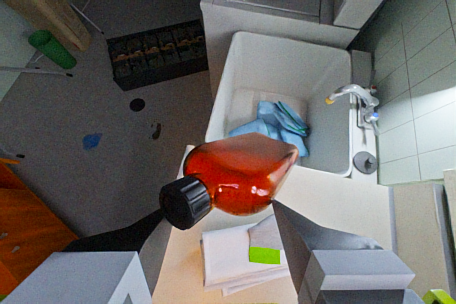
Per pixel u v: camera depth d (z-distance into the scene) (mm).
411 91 480
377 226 436
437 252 340
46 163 1379
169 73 1574
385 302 64
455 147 358
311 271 75
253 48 754
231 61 723
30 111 1511
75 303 55
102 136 1459
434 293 67
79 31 1610
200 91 1615
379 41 657
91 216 1271
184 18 1888
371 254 73
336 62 729
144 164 1396
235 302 382
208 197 104
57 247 939
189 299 382
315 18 642
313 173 473
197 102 1579
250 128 840
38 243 884
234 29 723
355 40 772
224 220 432
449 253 329
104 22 1842
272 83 920
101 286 60
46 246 900
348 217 441
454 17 411
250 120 934
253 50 763
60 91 1578
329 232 89
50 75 1627
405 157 457
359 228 434
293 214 109
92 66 1669
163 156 1420
